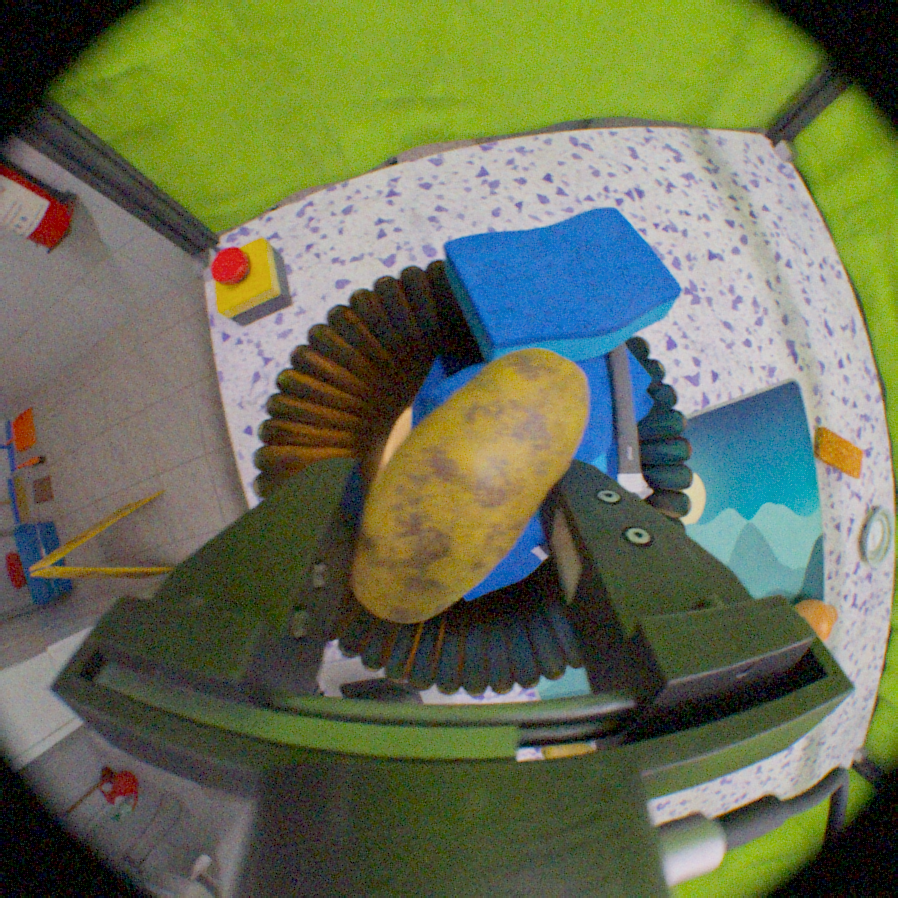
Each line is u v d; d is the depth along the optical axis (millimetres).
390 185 375
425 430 102
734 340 364
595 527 87
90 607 979
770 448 361
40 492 1350
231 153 272
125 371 1327
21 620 922
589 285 149
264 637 52
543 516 124
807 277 358
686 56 241
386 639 227
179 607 53
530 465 95
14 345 946
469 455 93
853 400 357
